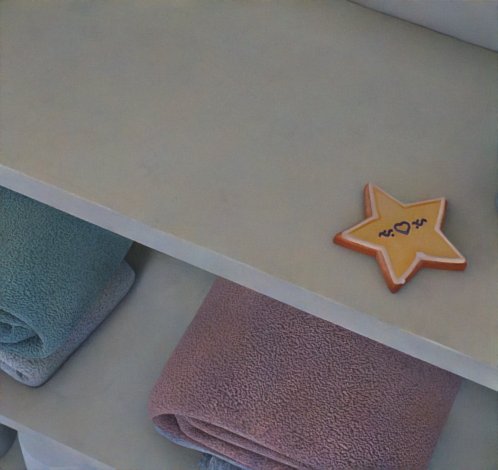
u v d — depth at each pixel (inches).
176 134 18.24
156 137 18.14
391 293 16.23
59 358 28.84
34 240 27.78
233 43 20.21
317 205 17.39
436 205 17.31
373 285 16.31
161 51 19.81
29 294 26.75
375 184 17.89
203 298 32.06
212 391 25.32
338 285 16.23
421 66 20.33
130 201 17.01
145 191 17.20
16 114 18.17
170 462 28.05
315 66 19.98
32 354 27.34
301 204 17.37
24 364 27.90
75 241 28.37
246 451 25.60
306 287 16.14
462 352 15.58
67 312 27.23
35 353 27.31
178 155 17.88
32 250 27.50
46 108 18.36
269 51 20.15
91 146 17.81
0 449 40.92
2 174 17.52
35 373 27.98
